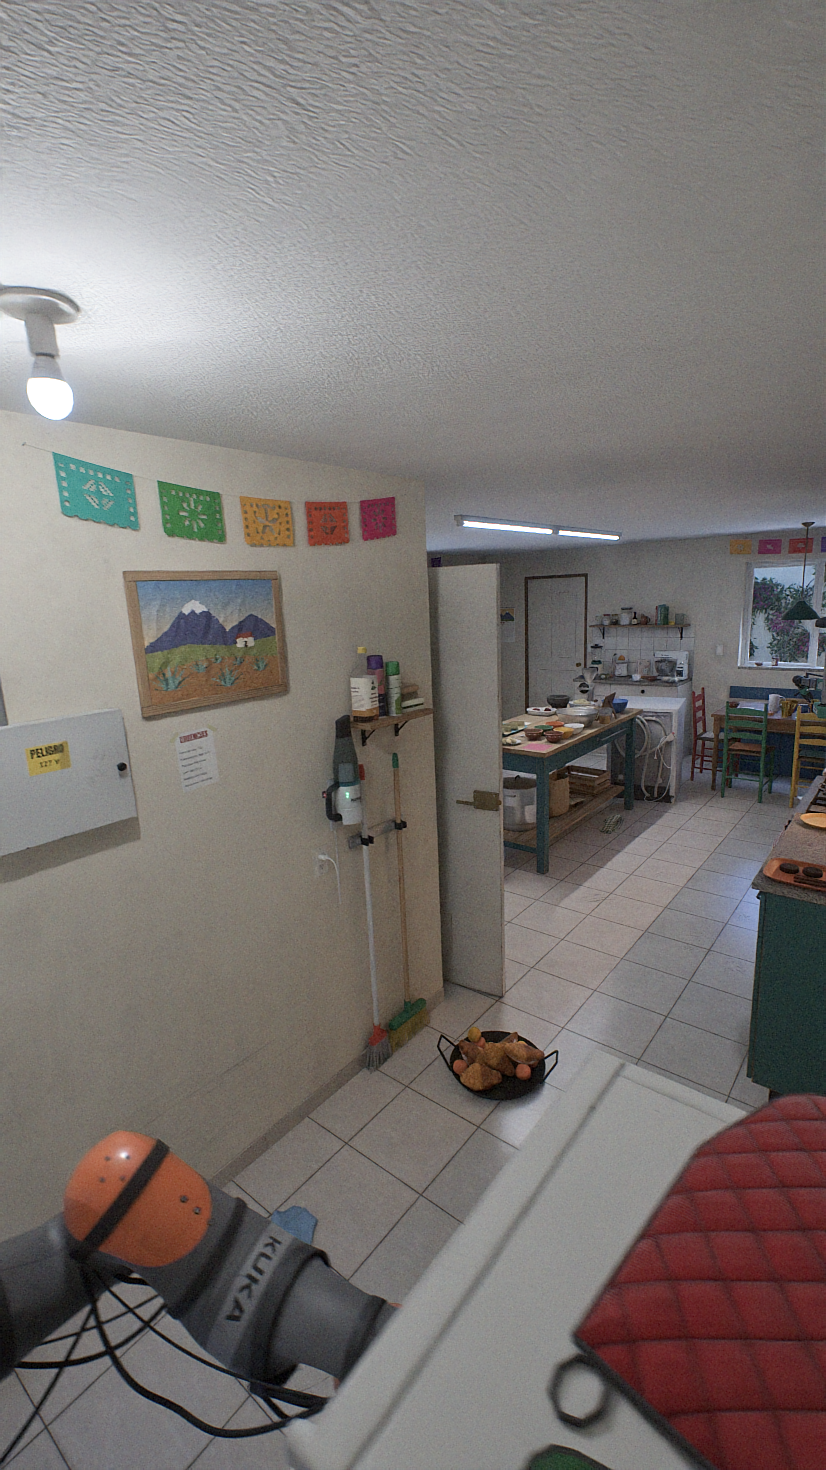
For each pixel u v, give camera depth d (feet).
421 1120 8.137
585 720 16.216
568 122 2.128
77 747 5.410
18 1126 5.539
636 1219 1.415
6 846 5.066
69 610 5.430
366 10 1.688
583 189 2.491
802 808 10.093
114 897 5.996
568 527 16.454
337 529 7.612
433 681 9.894
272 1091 7.795
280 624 7.079
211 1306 2.424
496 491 10.059
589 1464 1.004
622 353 4.281
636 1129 1.649
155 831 6.250
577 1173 1.532
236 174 2.314
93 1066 6.006
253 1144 7.610
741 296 3.496
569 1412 1.090
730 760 20.368
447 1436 1.066
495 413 5.603
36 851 5.423
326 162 2.272
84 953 5.831
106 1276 2.629
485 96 2.000
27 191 2.358
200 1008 6.865
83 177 2.294
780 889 7.438
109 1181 2.517
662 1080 1.807
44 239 2.668
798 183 2.513
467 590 9.307
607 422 6.084
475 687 9.562
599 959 11.467
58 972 5.668
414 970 9.817
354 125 2.099
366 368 4.352
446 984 10.933
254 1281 2.468
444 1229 6.733
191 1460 5.007
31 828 5.195
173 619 6.107
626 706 18.042
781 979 7.623
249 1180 7.402
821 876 7.608
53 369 3.254
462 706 9.735
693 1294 1.207
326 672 7.778
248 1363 2.374
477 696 9.577
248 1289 2.450
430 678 9.381
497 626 9.201
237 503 6.583
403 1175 7.379
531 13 1.718
